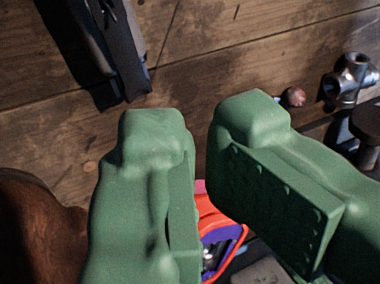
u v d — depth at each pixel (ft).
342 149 1.850
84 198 1.369
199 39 1.227
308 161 0.311
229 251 1.592
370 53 1.675
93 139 1.248
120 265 0.231
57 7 0.976
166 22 1.140
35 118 1.113
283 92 1.551
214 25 1.224
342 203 0.270
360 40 1.596
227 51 1.304
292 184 0.284
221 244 1.567
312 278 0.297
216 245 1.579
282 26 1.358
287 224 0.299
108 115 1.224
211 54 1.282
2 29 0.945
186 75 1.280
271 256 7.375
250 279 7.077
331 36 1.501
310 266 0.292
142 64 1.075
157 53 1.184
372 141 1.593
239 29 1.278
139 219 0.261
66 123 1.169
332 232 0.276
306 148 0.325
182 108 1.350
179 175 0.289
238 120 0.317
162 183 0.280
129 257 0.237
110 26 0.889
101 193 0.279
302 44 1.452
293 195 0.283
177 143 0.292
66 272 0.950
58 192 1.300
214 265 1.634
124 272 0.228
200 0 1.152
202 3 1.161
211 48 1.268
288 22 1.361
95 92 1.157
